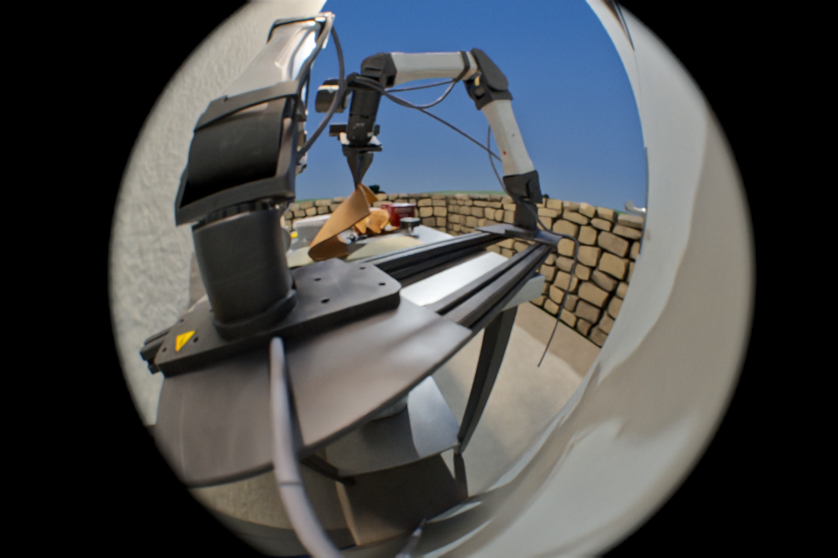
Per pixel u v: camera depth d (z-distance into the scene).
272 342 0.066
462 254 0.349
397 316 0.109
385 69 0.200
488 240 0.428
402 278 0.253
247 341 0.062
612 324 1.027
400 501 0.380
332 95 0.201
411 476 0.502
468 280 0.249
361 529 0.213
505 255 2.181
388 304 0.116
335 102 0.123
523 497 0.087
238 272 0.057
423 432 0.561
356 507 0.314
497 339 0.312
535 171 0.363
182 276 0.119
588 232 1.199
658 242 0.120
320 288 0.117
